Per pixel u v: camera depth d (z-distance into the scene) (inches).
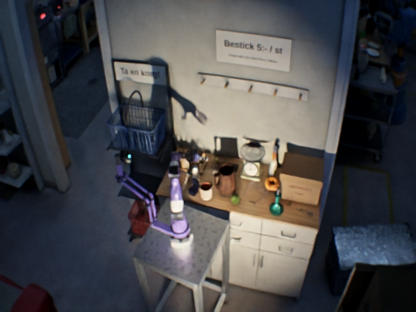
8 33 108.36
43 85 134.76
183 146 113.18
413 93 200.35
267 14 81.73
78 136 177.27
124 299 113.58
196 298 82.15
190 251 85.00
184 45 93.21
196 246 85.99
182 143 112.61
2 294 91.44
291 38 83.27
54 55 207.09
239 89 95.14
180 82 100.20
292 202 95.80
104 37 98.22
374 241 109.02
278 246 97.52
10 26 106.30
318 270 119.13
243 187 100.43
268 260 102.24
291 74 88.68
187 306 111.93
